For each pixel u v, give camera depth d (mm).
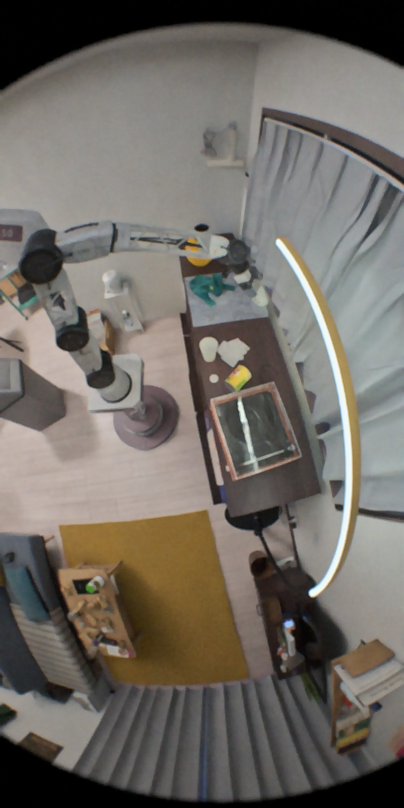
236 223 1371
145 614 1466
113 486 1789
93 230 447
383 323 530
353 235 489
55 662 904
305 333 929
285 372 1127
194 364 2078
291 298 964
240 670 1302
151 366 2091
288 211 764
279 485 980
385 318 512
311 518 1274
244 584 1597
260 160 749
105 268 1488
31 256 382
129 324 2049
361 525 755
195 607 1505
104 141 569
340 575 928
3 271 1571
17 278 2074
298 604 1126
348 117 211
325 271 666
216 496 1366
